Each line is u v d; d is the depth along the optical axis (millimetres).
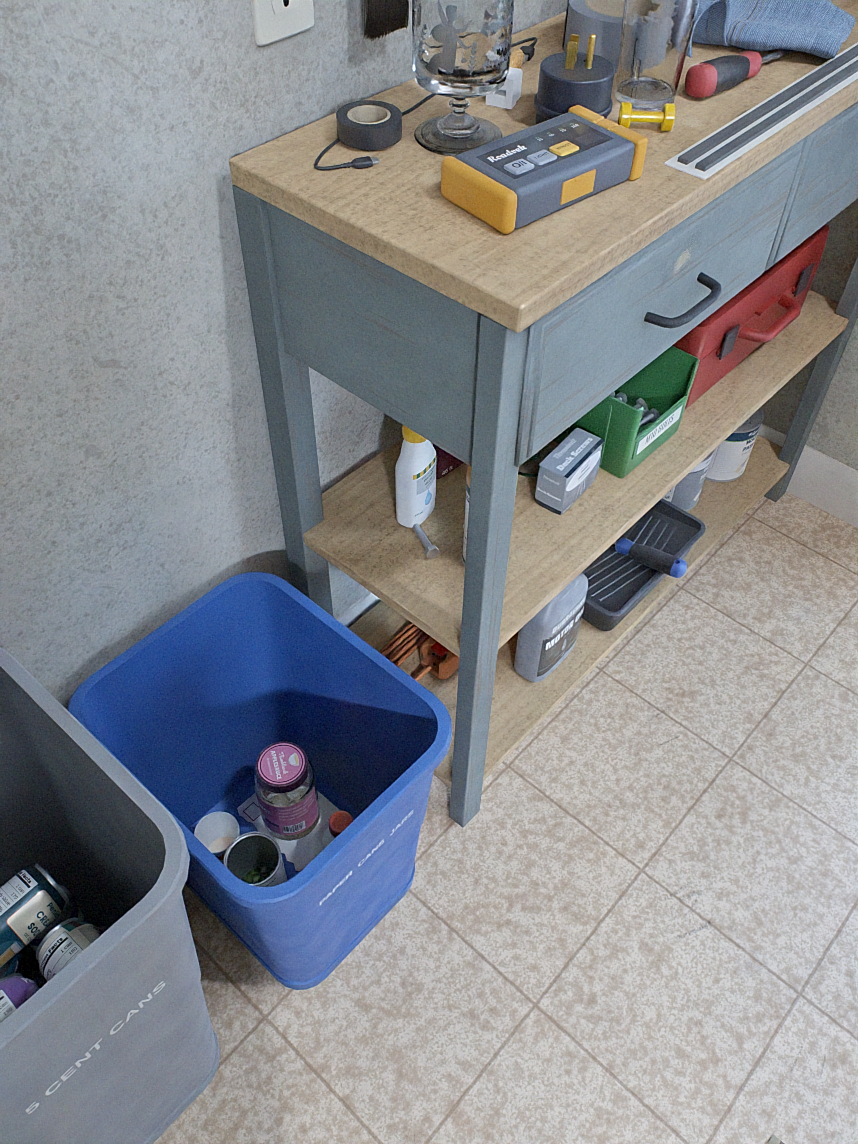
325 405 1227
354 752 1311
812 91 990
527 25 1141
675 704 1570
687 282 957
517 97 975
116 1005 826
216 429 1098
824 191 1120
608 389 948
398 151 905
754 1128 1169
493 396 818
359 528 1243
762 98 992
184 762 1311
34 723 933
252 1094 1184
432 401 895
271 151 900
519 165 807
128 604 1141
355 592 1543
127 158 836
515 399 835
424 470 1181
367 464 1324
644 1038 1233
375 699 1179
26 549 979
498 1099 1184
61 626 1076
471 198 813
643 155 858
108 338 919
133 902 1097
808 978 1286
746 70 999
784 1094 1194
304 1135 1156
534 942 1311
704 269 973
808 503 1886
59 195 806
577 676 1482
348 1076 1199
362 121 925
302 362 1013
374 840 1080
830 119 1015
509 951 1302
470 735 1224
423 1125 1165
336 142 909
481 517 932
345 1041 1225
